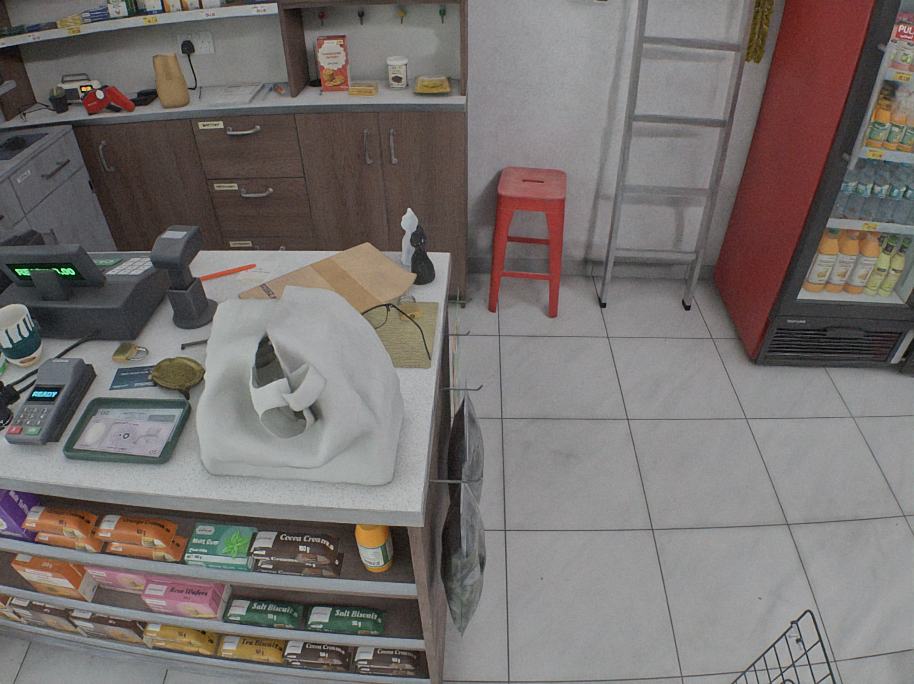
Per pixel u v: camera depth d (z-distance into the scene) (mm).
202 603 1058
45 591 1119
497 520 1756
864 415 2051
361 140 2036
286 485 782
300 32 2003
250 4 1822
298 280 1138
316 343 653
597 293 2627
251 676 1348
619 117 2228
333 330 690
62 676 1337
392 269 1164
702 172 2359
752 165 2216
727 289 2483
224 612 1130
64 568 1054
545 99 2198
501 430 2026
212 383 667
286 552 895
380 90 2050
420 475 797
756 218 2192
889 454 1905
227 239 2328
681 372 2239
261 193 2186
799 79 1808
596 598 1561
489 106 2228
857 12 1435
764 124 2095
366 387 739
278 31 2039
